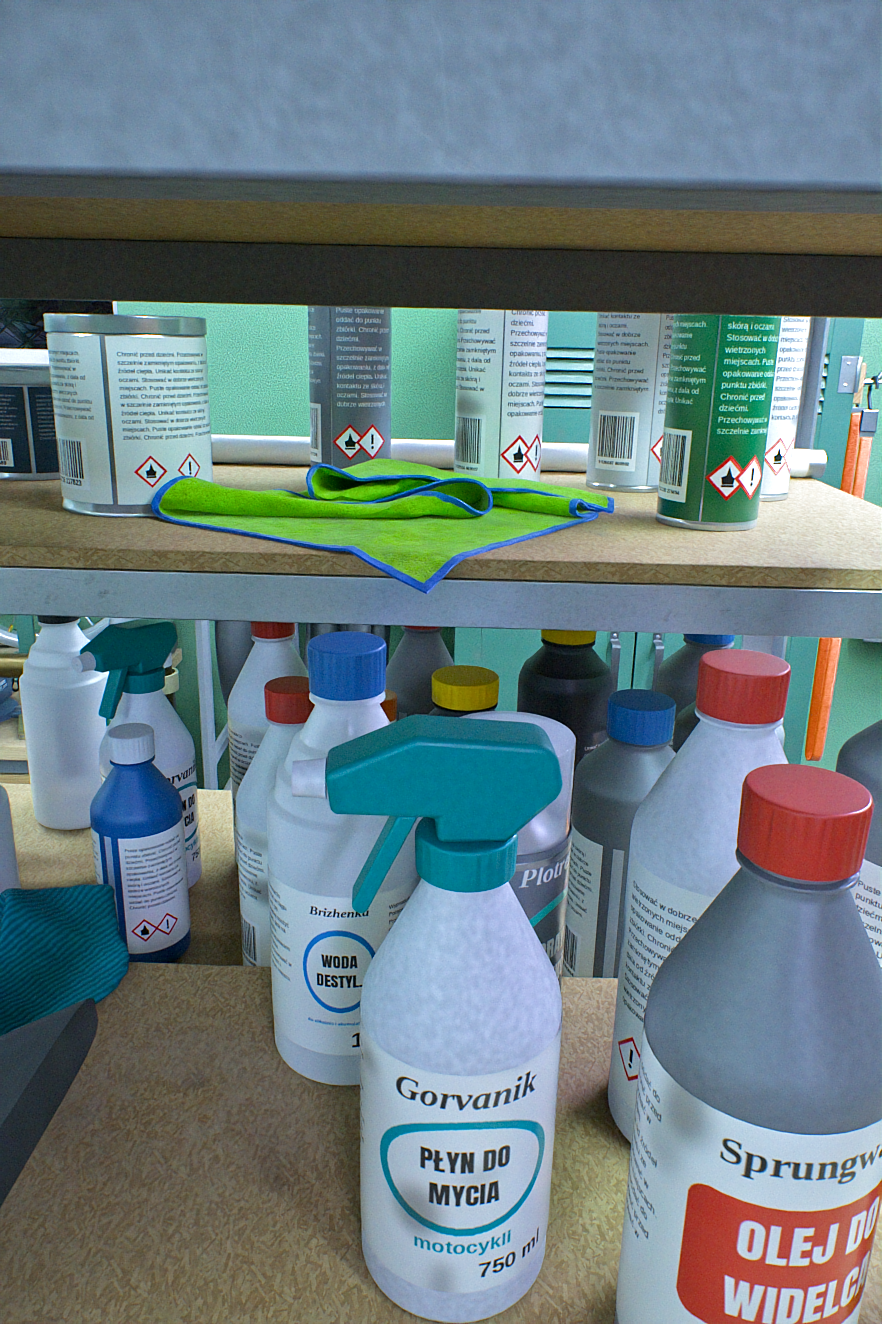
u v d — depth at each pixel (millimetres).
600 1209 451
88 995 578
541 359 724
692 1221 322
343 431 786
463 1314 393
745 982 305
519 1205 385
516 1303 407
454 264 478
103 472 633
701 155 83
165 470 642
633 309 483
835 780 314
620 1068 484
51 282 485
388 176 84
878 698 2724
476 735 353
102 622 2484
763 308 481
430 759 347
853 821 293
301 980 503
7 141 84
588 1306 406
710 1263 322
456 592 554
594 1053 550
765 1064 298
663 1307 341
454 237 431
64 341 616
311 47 81
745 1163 305
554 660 851
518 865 462
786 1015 299
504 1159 373
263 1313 400
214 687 2761
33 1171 465
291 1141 485
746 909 311
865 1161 306
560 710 845
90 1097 510
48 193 95
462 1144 366
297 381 2501
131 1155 475
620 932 681
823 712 2296
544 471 909
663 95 81
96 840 743
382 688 487
